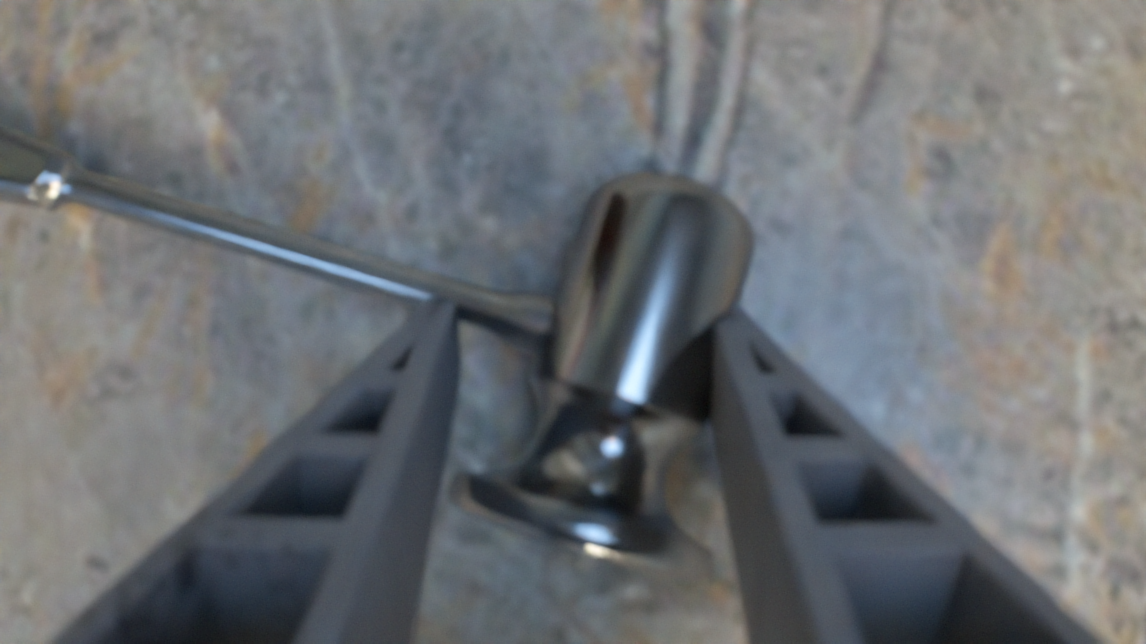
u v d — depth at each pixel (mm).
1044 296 130
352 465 83
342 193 134
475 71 135
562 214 133
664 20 134
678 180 111
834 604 63
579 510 96
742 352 102
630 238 109
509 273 132
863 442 84
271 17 136
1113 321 129
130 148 135
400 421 88
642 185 110
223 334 133
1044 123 132
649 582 129
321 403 91
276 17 136
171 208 121
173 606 68
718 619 128
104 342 134
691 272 108
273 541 71
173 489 132
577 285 111
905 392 129
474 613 129
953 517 73
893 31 133
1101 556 127
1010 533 128
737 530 91
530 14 135
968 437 129
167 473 132
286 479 81
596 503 100
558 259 132
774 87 133
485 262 133
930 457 129
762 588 78
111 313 134
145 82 136
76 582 131
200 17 137
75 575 131
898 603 72
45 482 132
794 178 132
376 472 79
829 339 130
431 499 97
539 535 97
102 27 137
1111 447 128
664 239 108
